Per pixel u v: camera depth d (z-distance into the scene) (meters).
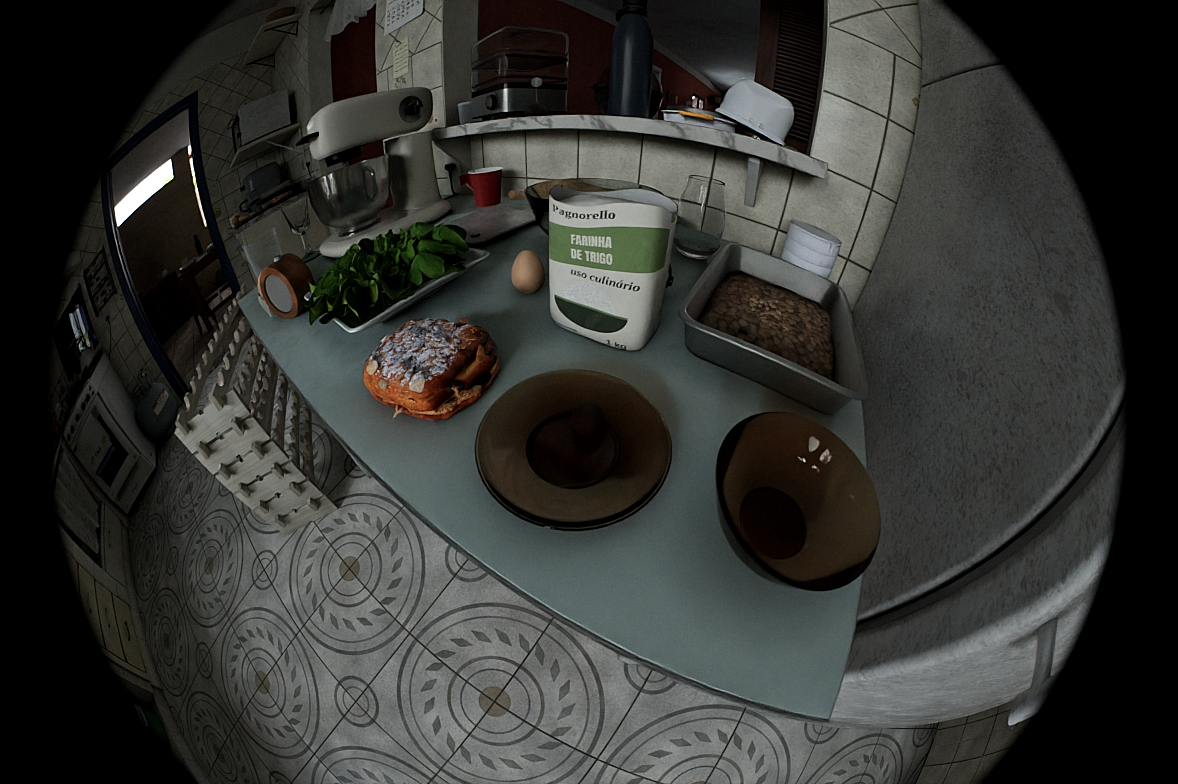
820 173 0.342
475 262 0.391
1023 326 0.082
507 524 0.207
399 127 0.480
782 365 0.262
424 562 0.869
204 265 1.535
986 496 0.106
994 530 0.087
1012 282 0.091
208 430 0.486
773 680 0.136
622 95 0.425
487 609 0.796
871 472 0.301
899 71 0.164
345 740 0.441
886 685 0.136
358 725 0.491
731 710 0.598
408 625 0.734
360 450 0.238
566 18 1.813
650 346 0.337
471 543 0.196
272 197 1.092
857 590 0.167
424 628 0.736
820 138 0.377
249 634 0.555
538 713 0.611
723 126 0.438
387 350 0.255
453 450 0.244
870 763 0.331
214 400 0.459
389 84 0.653
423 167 0.601
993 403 0.119
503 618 0.783
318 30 0.469
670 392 0.293
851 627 0.149
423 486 0.222
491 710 0.605
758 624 0.162
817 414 0.282
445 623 0.755
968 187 0.129
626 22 0.311
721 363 0.312
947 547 0.131
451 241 0.387
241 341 0.647
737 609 0.170
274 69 0.627
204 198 0.838
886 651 0.139
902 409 0.271
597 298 0.298
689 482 0.232
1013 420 0.092
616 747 0.550
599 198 0.262
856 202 0.417
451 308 0.382
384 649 0.672
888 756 0.316
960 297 0.176
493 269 0.457
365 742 0.459
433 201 0.677
